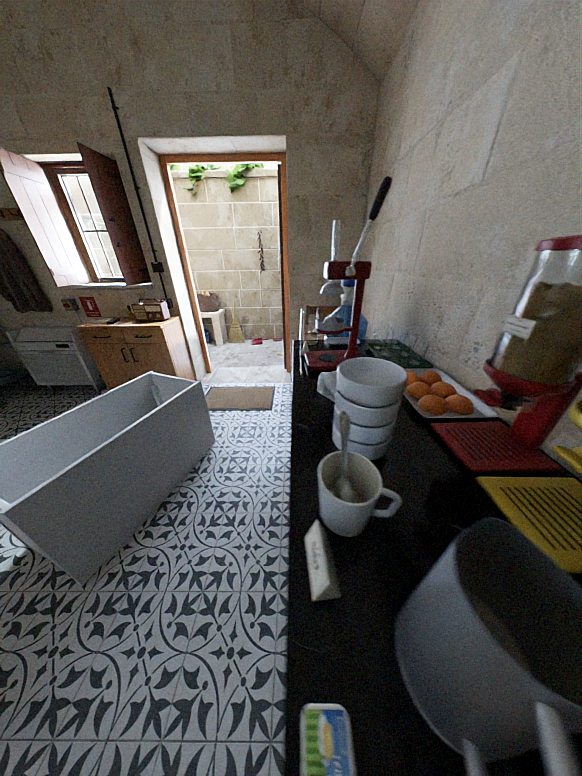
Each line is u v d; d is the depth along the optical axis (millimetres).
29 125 1555
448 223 821
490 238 645
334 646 255
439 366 879
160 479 1256
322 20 1328
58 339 2125
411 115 1071
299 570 317
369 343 1114
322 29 1351
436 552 335
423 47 969
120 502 1051
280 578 977
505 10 594
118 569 1013
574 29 448
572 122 453
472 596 242
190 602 912
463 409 621
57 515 826
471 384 720
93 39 1373
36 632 843
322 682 233
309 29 1351
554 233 486
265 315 3758
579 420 297
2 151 1505
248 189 2963
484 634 142
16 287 1986
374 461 487
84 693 722
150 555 1060
